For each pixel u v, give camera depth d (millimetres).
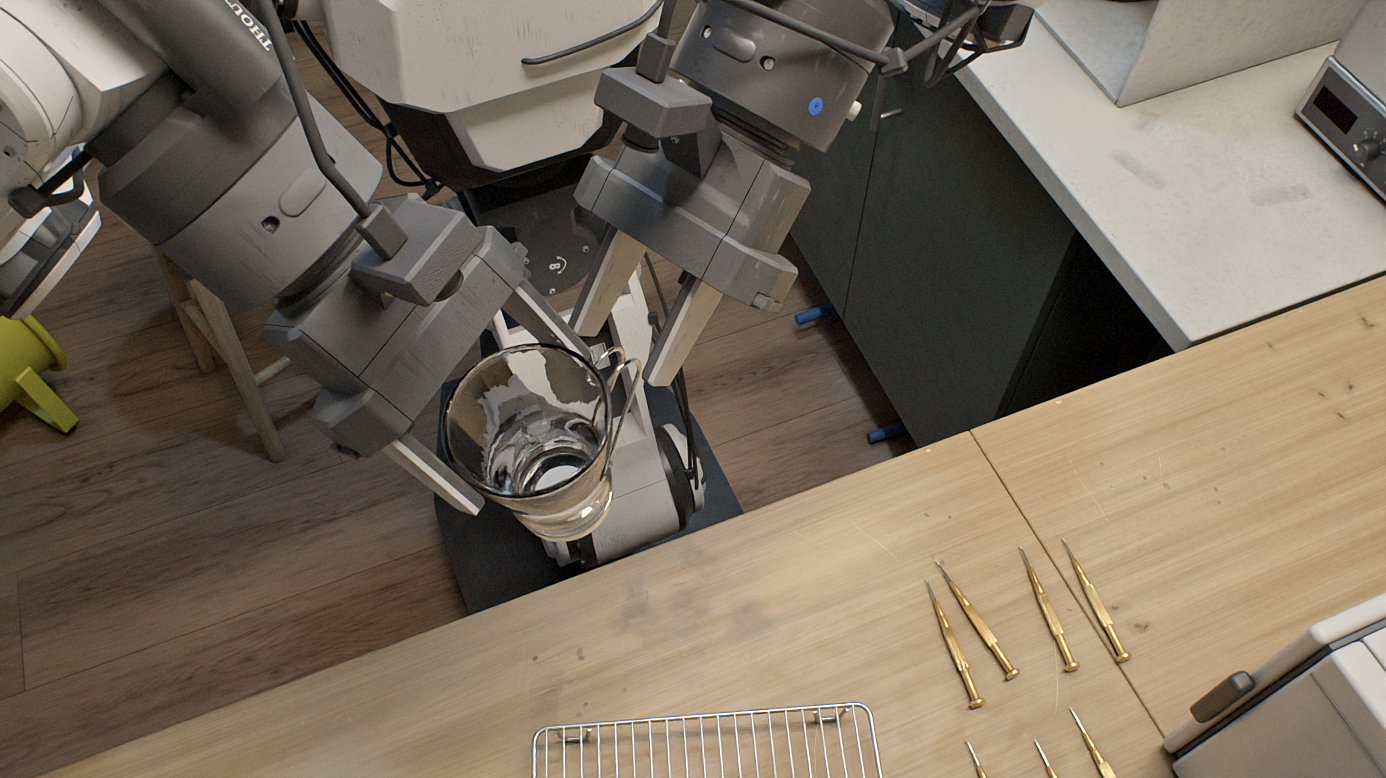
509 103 879
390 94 821
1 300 570
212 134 396
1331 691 598
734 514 1719
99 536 1887
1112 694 827
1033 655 844
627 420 1231
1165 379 986
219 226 410
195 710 1719
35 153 378
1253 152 1145
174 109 399
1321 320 1023
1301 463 938
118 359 2094
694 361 2090
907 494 922
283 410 2029
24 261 577
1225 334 1030
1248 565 885
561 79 871
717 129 488
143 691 1736
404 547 1875
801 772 795
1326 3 1174
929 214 1486
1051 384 1482
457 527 1707
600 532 1220
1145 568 884
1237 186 1118
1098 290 1308
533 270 1106
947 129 1365
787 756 802
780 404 2035
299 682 833
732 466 1962
